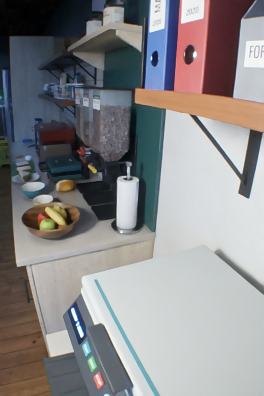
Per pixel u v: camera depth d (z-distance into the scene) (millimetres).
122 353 437
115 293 578
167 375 398
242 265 735
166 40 433
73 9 2019
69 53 1398
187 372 403
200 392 367
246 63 308
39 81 2716
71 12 2092
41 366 1404
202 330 488
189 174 918
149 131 1094
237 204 725
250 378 384
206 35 342
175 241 1071
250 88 312
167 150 1026
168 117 981
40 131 2037
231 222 758
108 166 1228
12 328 1638
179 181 983
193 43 370
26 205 1401
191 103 396
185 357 431
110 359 423
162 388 375
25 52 2513
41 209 1219
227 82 396
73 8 2016
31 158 2162
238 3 342
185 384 381
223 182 766
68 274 1103
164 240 1156
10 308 1801
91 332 475
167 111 980
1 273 2146
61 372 567
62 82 1716
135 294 578
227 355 432
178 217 1025
